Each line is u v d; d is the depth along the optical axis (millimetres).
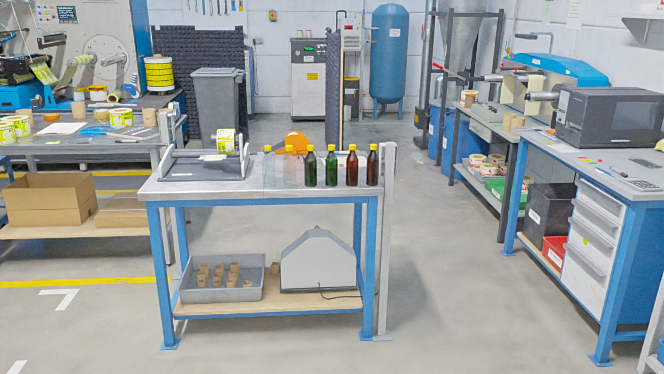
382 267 2443
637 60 3018
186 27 5680
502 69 3904
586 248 2482
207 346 2495
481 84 5516
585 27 3546
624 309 2361
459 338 2577
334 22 7305
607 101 2616
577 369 2368
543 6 4129
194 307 2512
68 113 4718
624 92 2693
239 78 5419
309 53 6776
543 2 4127
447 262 3330
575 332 2635
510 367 2376
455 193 4538
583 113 2637
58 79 5184
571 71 3310
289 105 7677
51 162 4868
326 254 2577
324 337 2572
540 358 2438
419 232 3760
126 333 2585
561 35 3862
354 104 7391
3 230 3192
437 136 5377
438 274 3182
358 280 2807
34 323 2656
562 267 2713
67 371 2317
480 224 3908
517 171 3238
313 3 7188
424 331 2629
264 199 2251
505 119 3466
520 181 3254
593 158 2545
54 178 3453
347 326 2662
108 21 5030
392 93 7131
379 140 6247
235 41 5782
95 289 2973
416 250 3486
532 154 4369
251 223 3878
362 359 2417
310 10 7218
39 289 2967
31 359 2391
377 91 7169
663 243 2249
